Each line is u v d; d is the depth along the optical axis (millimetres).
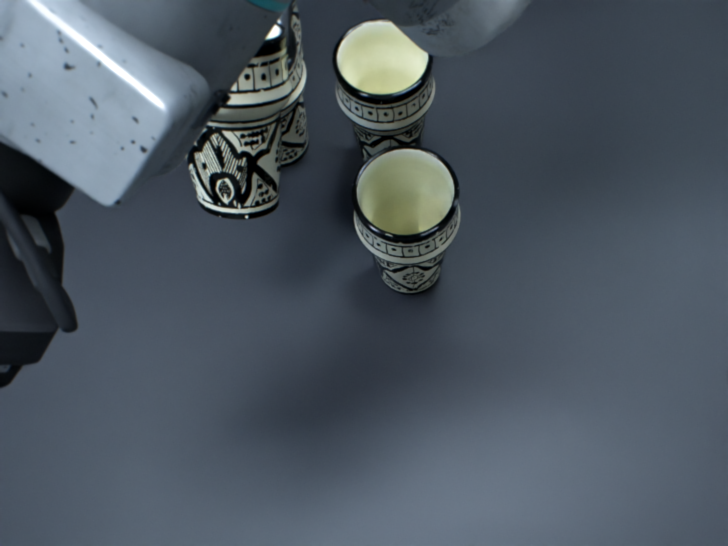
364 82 536
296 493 491
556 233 564
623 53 628
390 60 526
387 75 539
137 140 159
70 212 574
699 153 590
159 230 568
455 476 494
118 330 537
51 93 153
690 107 607
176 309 543
